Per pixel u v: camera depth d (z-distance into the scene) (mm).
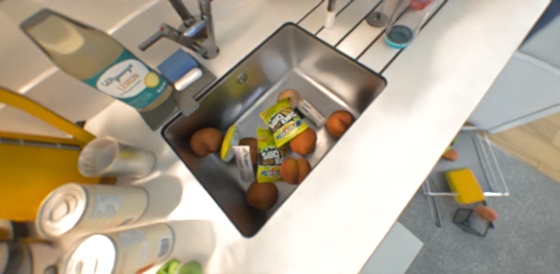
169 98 431
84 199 255
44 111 280
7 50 297
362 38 449
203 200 346
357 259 292
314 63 564
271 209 511
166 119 409
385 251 687
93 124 431
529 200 1057
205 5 384
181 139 474
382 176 332
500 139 1189
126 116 431
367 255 292
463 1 461
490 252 989
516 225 1021
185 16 371
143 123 419
